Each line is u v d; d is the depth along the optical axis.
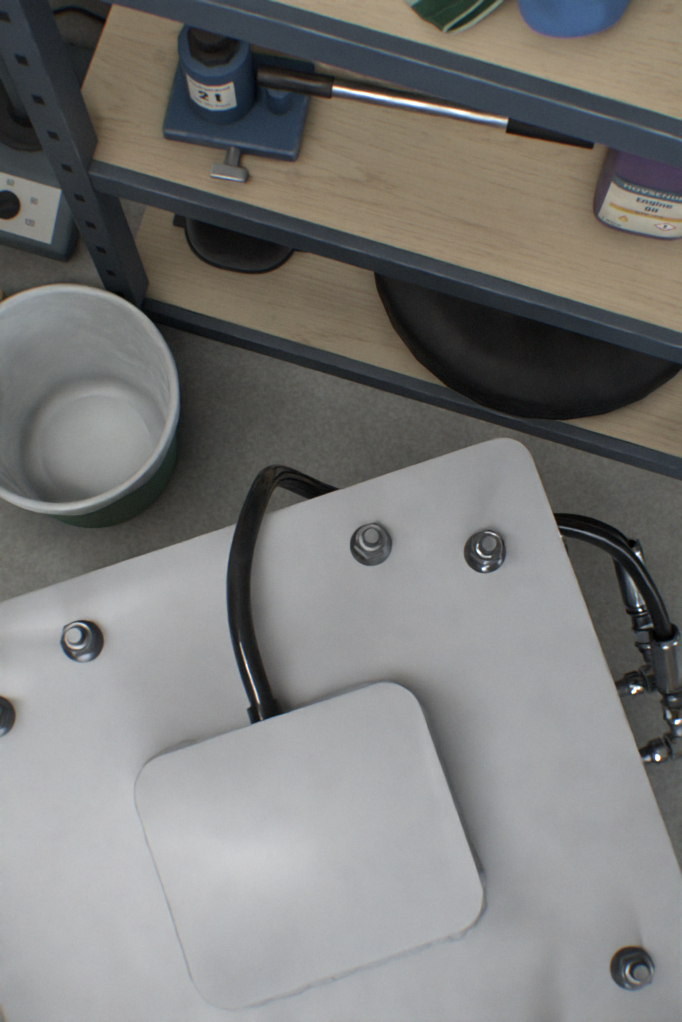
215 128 1.561
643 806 1.163
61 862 1.153
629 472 2.067
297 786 1.105
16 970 1.141
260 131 1.561
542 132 1.497
